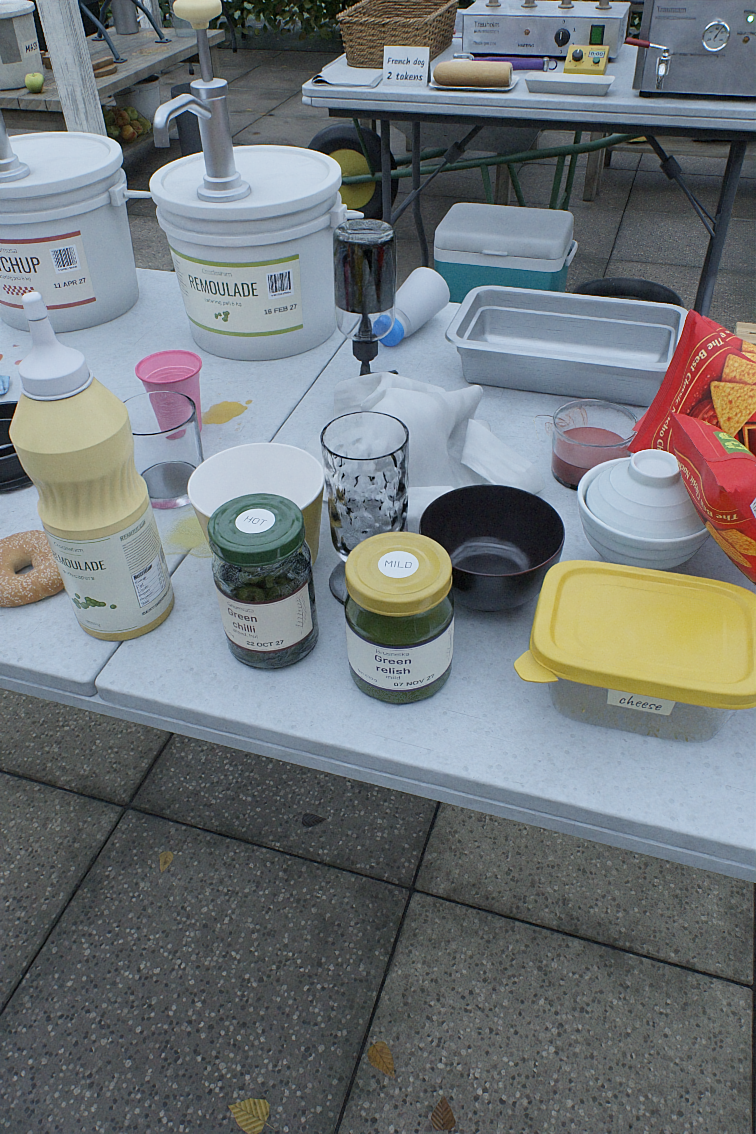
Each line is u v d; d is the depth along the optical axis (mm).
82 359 608
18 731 1600
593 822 609
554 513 735
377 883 1355
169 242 1047
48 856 1407
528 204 3556
